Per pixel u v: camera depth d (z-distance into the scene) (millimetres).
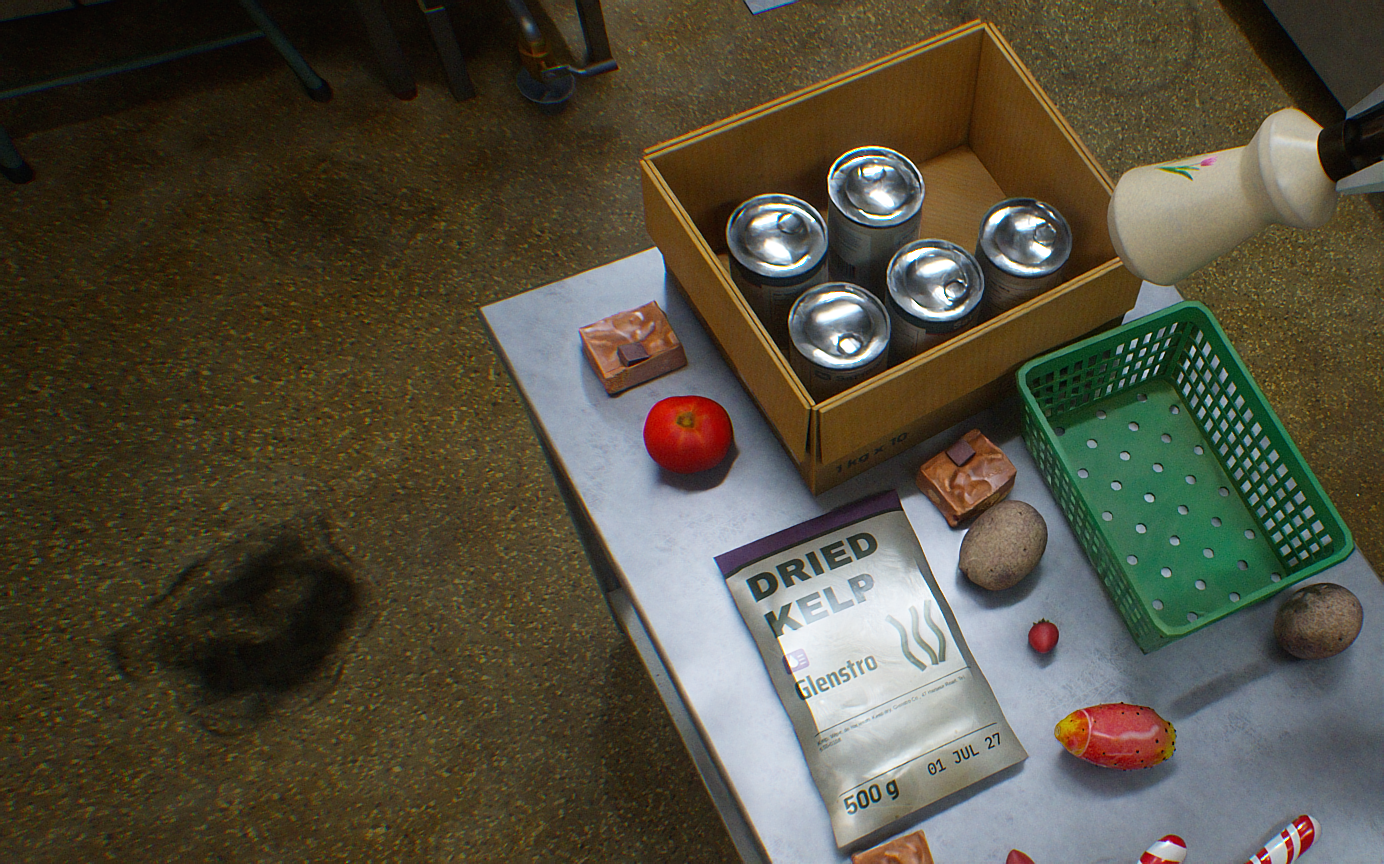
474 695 1762
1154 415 1179
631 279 1155
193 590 1766
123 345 1878
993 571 1055
